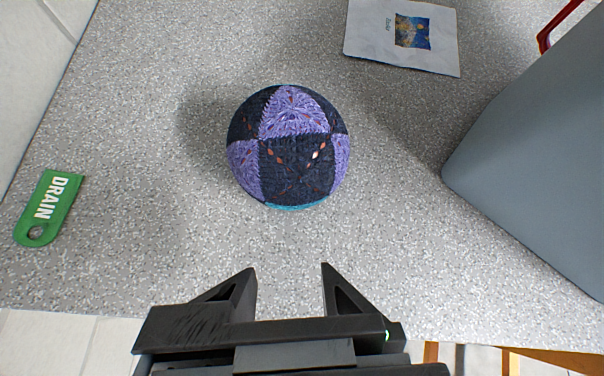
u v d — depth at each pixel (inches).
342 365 3.33
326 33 16.87
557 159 8.78
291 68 15.69
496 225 13.65
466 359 43.87
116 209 12.08
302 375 3.17
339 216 13.00
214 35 15.94
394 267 12.44
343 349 3.47
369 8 17.35
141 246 11.67
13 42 12.13
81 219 11.80
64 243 11.41
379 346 3.75
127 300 10.94
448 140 15.09
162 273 11.40
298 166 8.87
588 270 11.62
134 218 12.03
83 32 15.90
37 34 13.19
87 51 14.70
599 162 7.95
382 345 3.74
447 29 17.92
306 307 11.51
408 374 3.11
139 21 15.74
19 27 12.32
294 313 11.39
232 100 14.57
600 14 9.21
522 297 12.56
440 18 18.04
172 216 12.22
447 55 17.19
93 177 12.46
